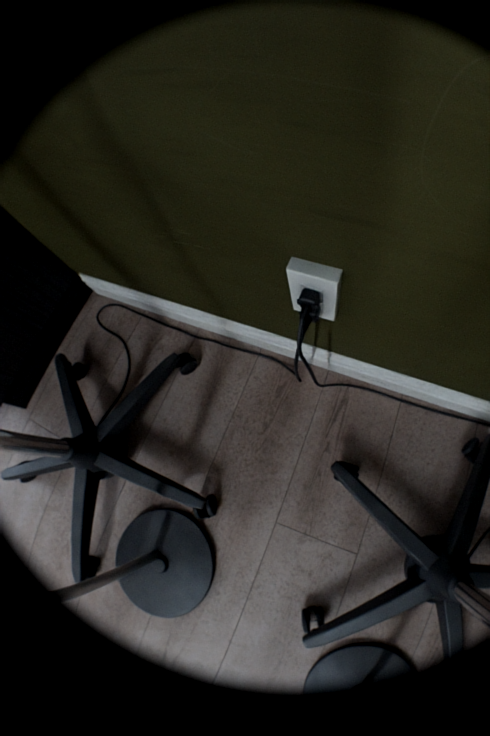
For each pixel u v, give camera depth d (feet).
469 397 2.163
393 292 1.365
